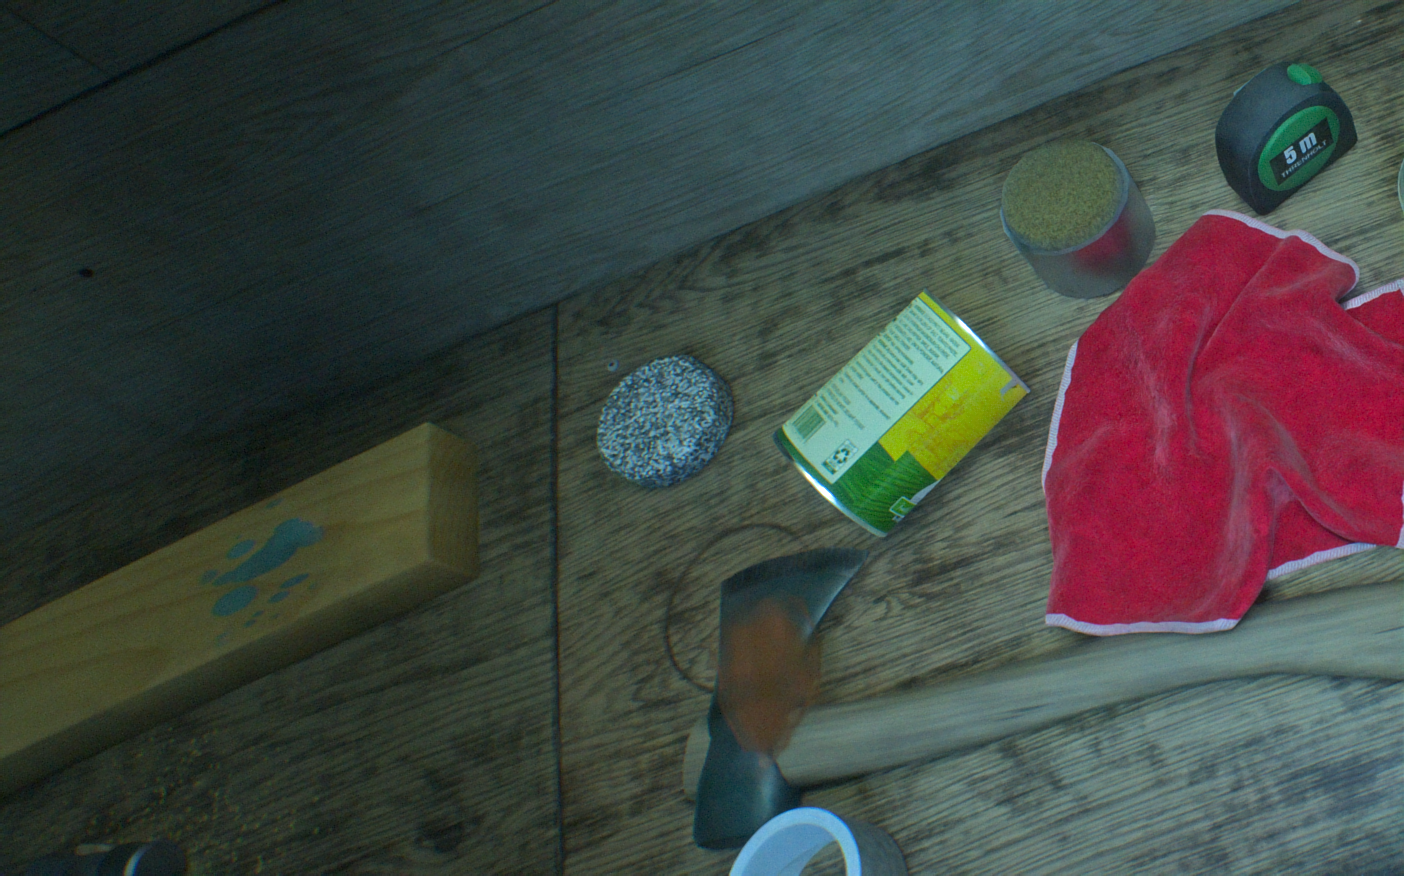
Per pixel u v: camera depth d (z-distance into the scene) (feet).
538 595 2.078
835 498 1.815
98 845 1.931
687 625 1.992
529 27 1.894
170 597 2.087
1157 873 1.664
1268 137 1.999
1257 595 1.753
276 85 1.817
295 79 1.820
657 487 2.118
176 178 1.885
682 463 2.083
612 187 2.230
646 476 2.073
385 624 2.113
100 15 1.621
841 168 2.390
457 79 1.925
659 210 2.318
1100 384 2.050
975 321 2.173
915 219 2.316
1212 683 1.777
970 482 2.018
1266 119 1.993
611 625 2.021
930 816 1.762
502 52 1.914
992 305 2.182
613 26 1.946
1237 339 2.022
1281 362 2.002
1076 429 2.018
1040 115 2.380
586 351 2.324
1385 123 2.204
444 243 2.200
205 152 1.866
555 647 2.024
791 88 2.180
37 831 2.048
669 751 1.890
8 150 1.735
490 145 2.056
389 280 2.227
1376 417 1.920
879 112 2.300
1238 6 2.380
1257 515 1.759
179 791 2.030
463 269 2.270
